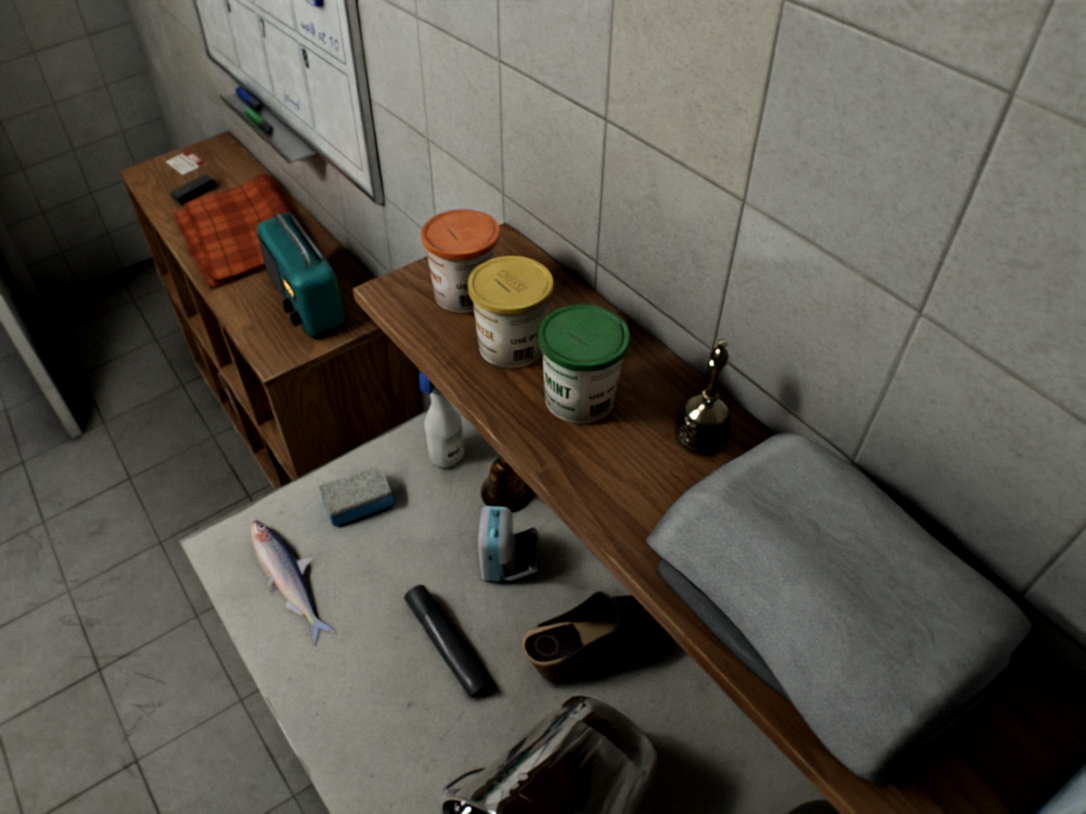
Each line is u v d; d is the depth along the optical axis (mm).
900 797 602
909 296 642
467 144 1140
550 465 846
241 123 2081
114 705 2030
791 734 643
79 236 3109
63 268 3147
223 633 2178
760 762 1060
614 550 773
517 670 1167
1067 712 641
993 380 608
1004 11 473
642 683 1147
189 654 2134
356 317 1646
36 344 2865
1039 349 562
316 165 1726
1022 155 507
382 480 1358
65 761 1923
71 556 2352
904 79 554
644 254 922
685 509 675
